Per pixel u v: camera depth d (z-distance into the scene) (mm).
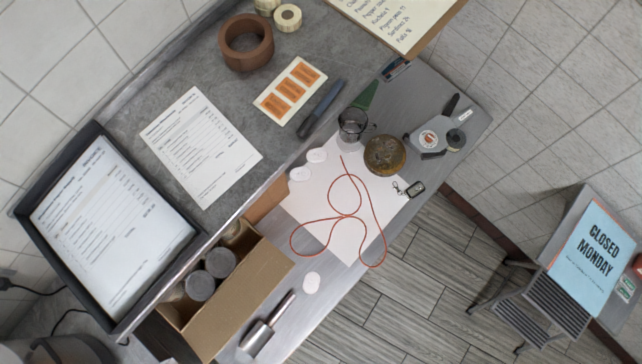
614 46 753
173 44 780
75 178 740
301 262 1130
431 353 1912
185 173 751
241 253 1131
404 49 811
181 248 710
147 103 787
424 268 2011
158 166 756
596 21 745
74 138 724
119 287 693
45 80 590
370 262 1130
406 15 831
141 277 697
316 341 1929
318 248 1139
